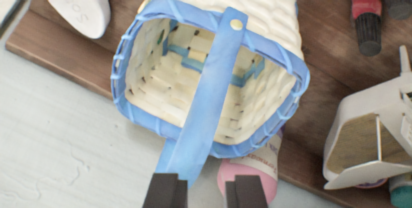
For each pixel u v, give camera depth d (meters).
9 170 0.424
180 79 0.493
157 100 0.475
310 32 0.460
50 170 0.447
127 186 0.483
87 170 0.468
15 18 0.511
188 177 0.262
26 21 0.499
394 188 0.630
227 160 0.489
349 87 0.518
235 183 0.086
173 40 0.503
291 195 0.597
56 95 0.492
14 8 0.509
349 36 0.454
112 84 0.415
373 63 0.477
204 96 0.271
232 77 0.509
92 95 0.516
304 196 0.608
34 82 0.485
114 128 0.510
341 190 0.628
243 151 0.449
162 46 0.481
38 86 0.486
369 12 0.377
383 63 0.474
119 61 0.388
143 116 0.461
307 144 0.625
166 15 0.317
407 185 0.616
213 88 0.278
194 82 0.496
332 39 0.462
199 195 0.524
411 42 0.442
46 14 0.512
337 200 0.617
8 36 0.495
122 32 0.514
